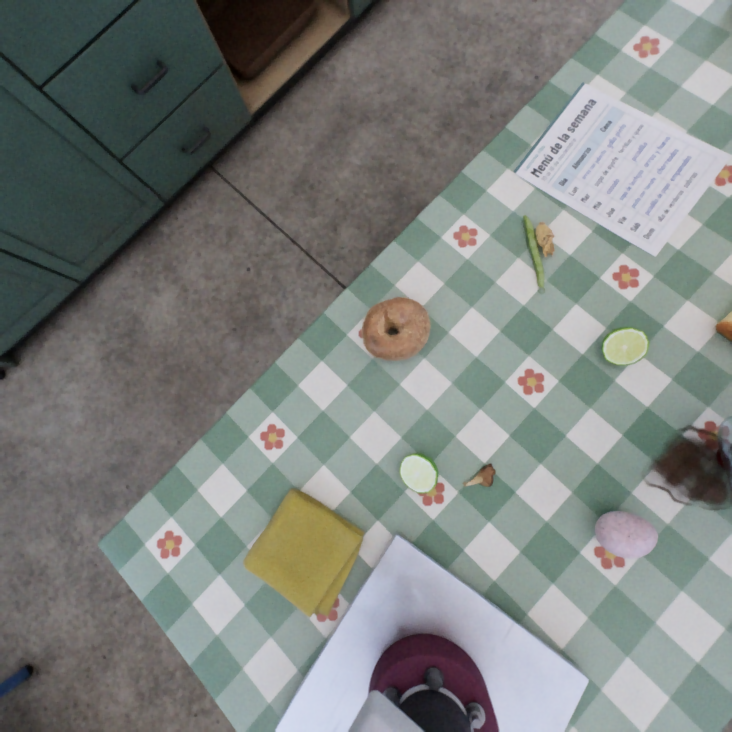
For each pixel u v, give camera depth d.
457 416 0.573
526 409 0.566
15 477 1.398
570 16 1.529
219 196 1.528
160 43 1.064
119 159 1.206
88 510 1.354
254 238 1.483
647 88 0.638
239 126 1.431
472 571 0.535
